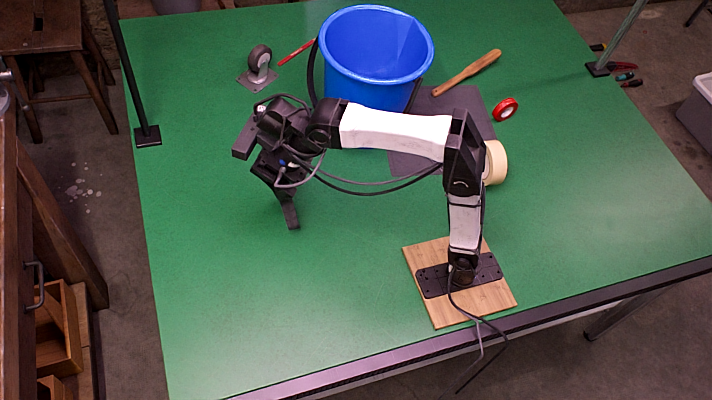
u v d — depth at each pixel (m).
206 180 1.302
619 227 1.383
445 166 0.883
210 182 1.301
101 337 1.795
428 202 1.350
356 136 0.911
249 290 1.162
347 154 1.402
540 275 1.275
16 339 0.969
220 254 1.200
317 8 1.711
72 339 1.473
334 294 1.182
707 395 1.954
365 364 1.109
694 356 2.033
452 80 1.569
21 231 1.156
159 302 1.122
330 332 1.134
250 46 1.577
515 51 1.718
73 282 1.644
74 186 2.094
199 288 1.150
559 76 1.679
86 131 2.245
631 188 1.462
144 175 1.288
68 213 2.028
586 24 3.101
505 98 1.593
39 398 1.404
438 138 0.863
